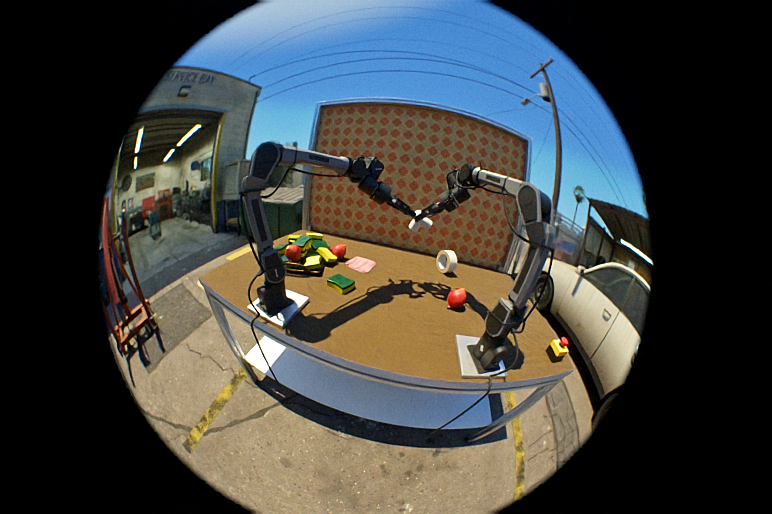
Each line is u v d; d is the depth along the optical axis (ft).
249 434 1.462
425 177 3.257
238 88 6.330
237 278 1.827
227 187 9.696
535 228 0.768
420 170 3.229
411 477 1.261
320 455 1.602
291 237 3.024
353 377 2.810
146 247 5.366
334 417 2.472
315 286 2.035
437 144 2.941
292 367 2.717
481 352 1.141
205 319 3.598
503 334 1.030
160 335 1.945
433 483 1.040
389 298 2.035
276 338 1.426
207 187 13.112
